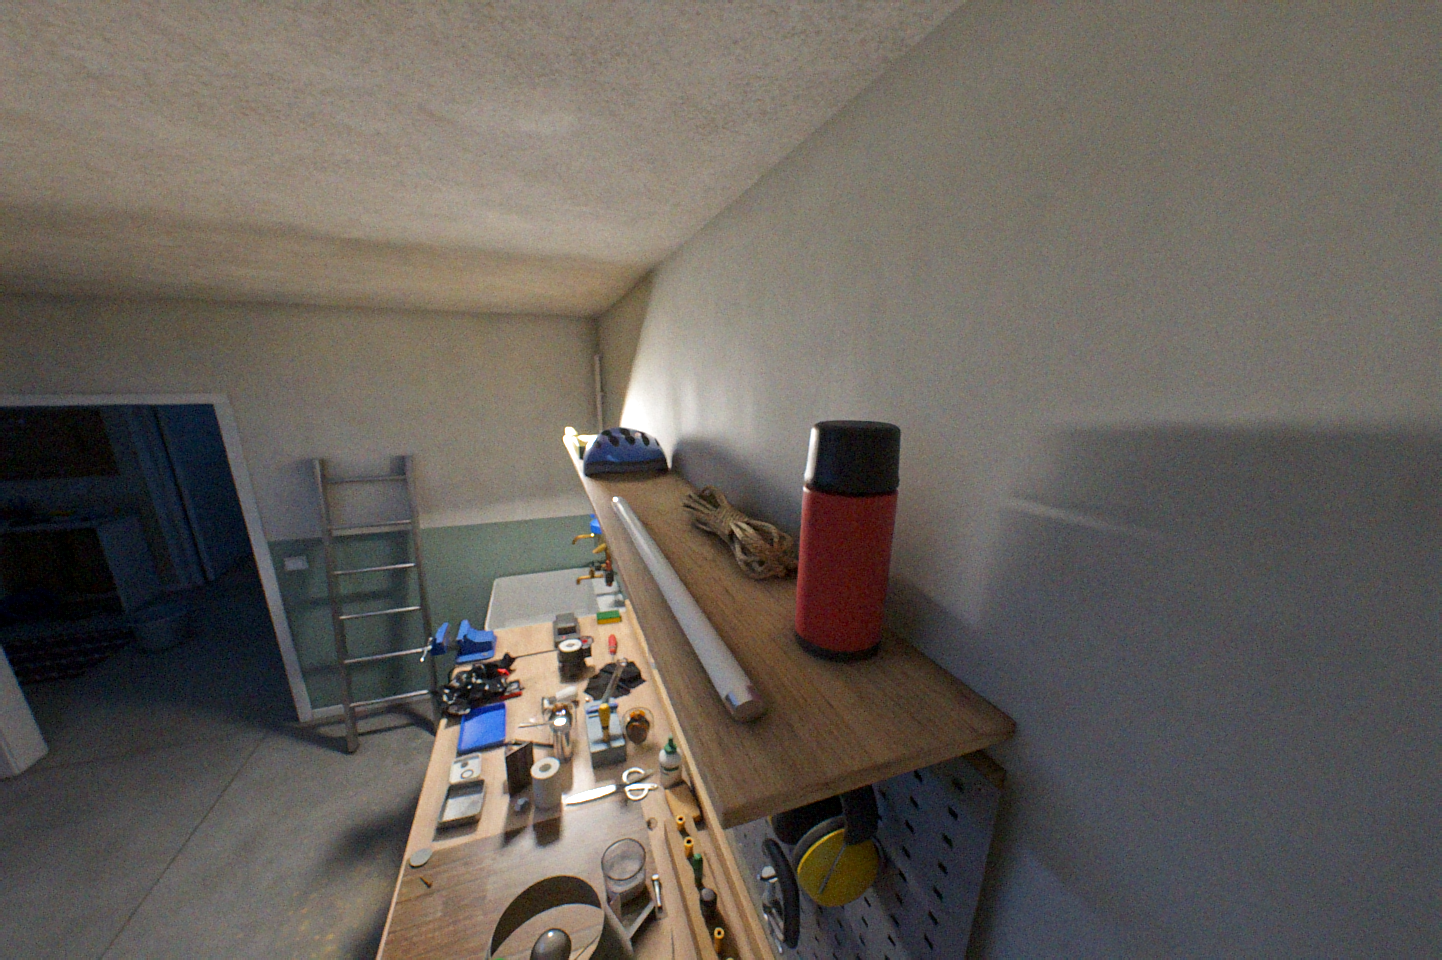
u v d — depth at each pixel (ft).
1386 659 0.623
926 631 1.400
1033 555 1.069
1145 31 0.804
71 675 8.991
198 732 7.671
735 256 2.455
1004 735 1.137
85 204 2.551
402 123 1.685
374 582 7.746
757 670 1.328
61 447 11.082
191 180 2.213
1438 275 0.564
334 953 4.787
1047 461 1.021
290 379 6.708
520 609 8.478
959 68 1.142
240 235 3.127
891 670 1.332
